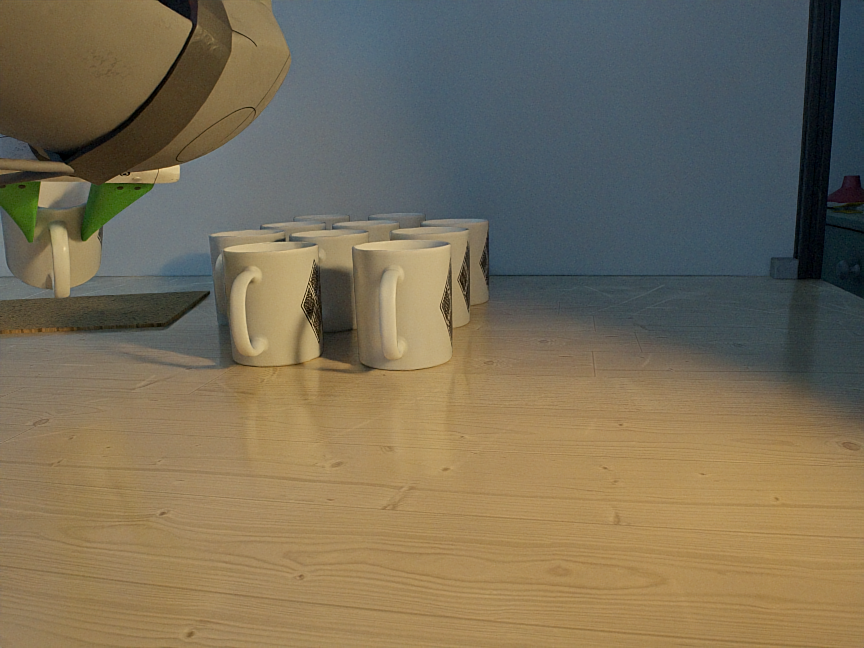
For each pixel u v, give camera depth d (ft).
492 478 1.162
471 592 0.846
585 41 3.084
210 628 0.789
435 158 3.332
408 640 0.761
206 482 1.177
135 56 0.762
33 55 0.678
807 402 1.471
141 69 0.779
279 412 1.520
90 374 1.863
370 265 1.769
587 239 3.273
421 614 0.806
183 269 3.730
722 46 2.976
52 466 1.257
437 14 3.184
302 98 3.397
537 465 1.207
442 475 1.180
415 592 0.850
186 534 1.004
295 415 1.498
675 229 3.183
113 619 0.807
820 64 2.827
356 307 1.860
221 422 1.467
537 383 1.670
